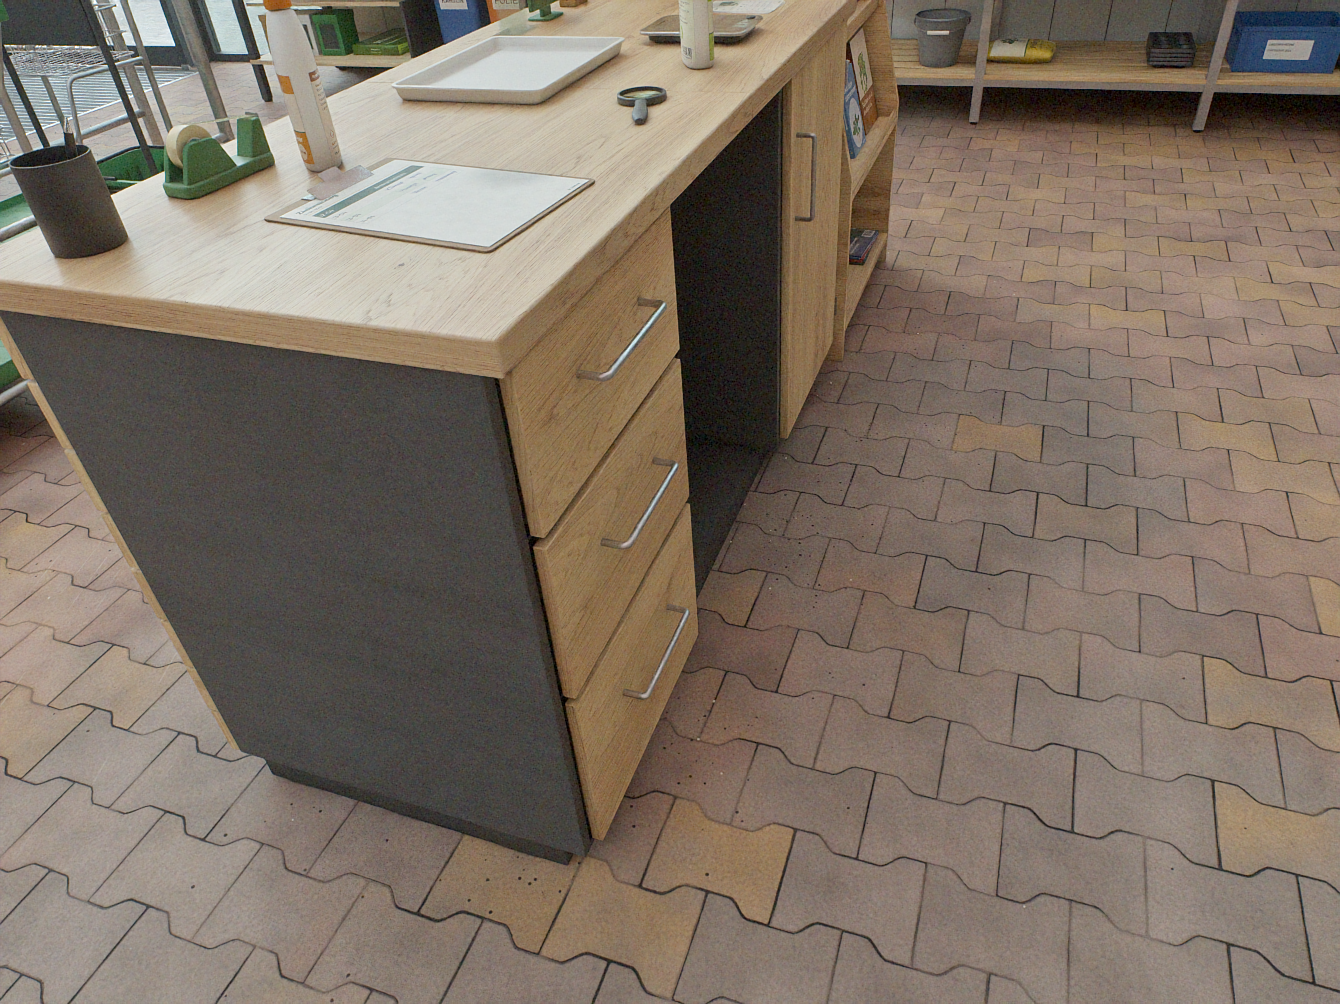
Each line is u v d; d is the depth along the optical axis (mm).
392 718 1297
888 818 1455
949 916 1326
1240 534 1920
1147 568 1858
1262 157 3615
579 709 1177
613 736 1317
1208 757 1505
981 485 2104
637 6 1994
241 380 979
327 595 1168
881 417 2348
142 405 1064
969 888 1357
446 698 1217
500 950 1328
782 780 1522
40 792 1598
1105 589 1819
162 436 1086
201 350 972
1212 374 2408
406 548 1054
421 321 855
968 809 1458
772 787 1513
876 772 1523
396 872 1436
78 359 1053
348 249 1005
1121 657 1681
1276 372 2396
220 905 1411
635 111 1319
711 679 1702
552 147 1246
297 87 1157
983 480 2118
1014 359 2531
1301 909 1302
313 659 1275
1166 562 1868
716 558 1961
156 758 1640
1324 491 2011
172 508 1170
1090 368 2469
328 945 1350
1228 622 1731
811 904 1353
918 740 1567
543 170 1173
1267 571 1830
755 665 1722
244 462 1062
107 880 1457
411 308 878
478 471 937
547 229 1014
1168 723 1562
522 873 1421
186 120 5105
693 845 1440
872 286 2940
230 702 1441
